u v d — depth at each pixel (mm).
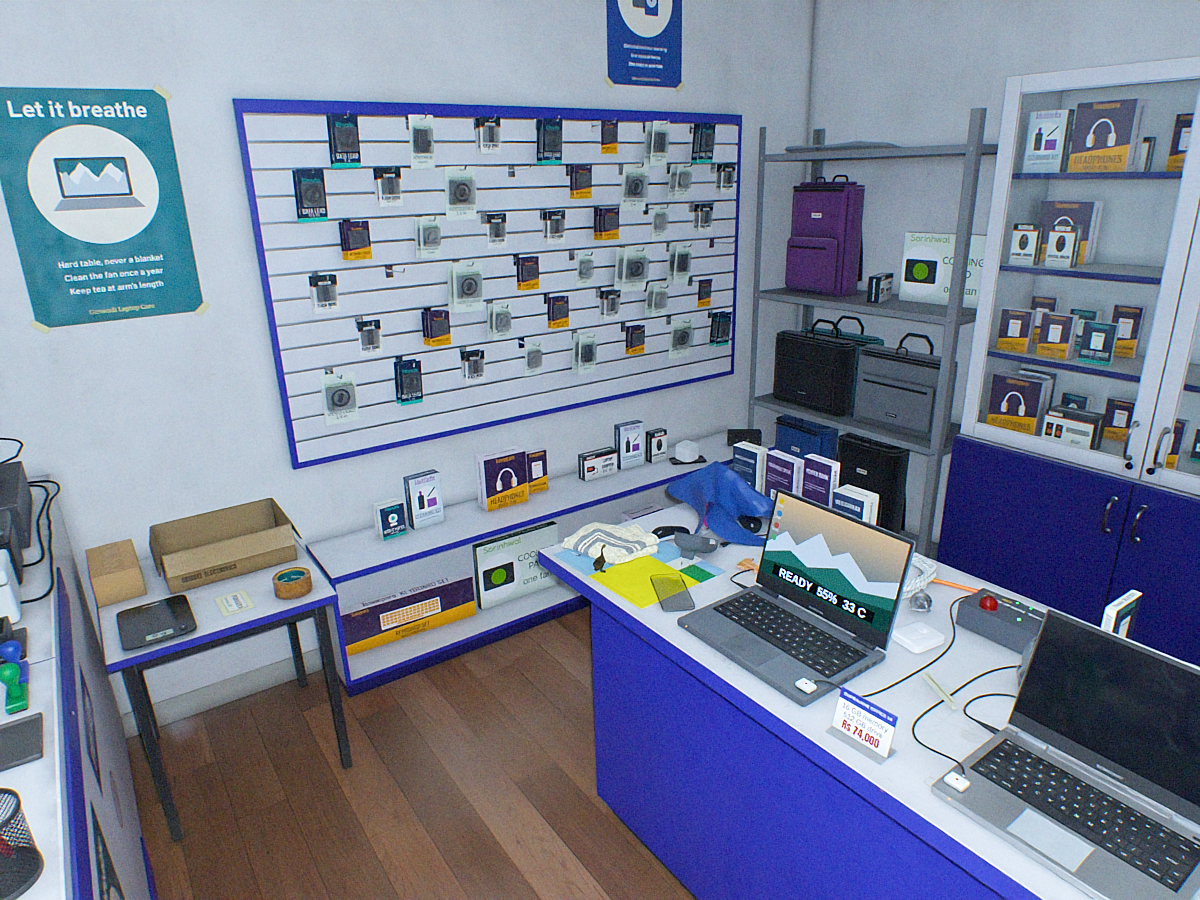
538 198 2736
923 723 1224
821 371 3274
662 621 1535
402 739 2389
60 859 861
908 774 1120
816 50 3320
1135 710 1054
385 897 1848
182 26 2010
